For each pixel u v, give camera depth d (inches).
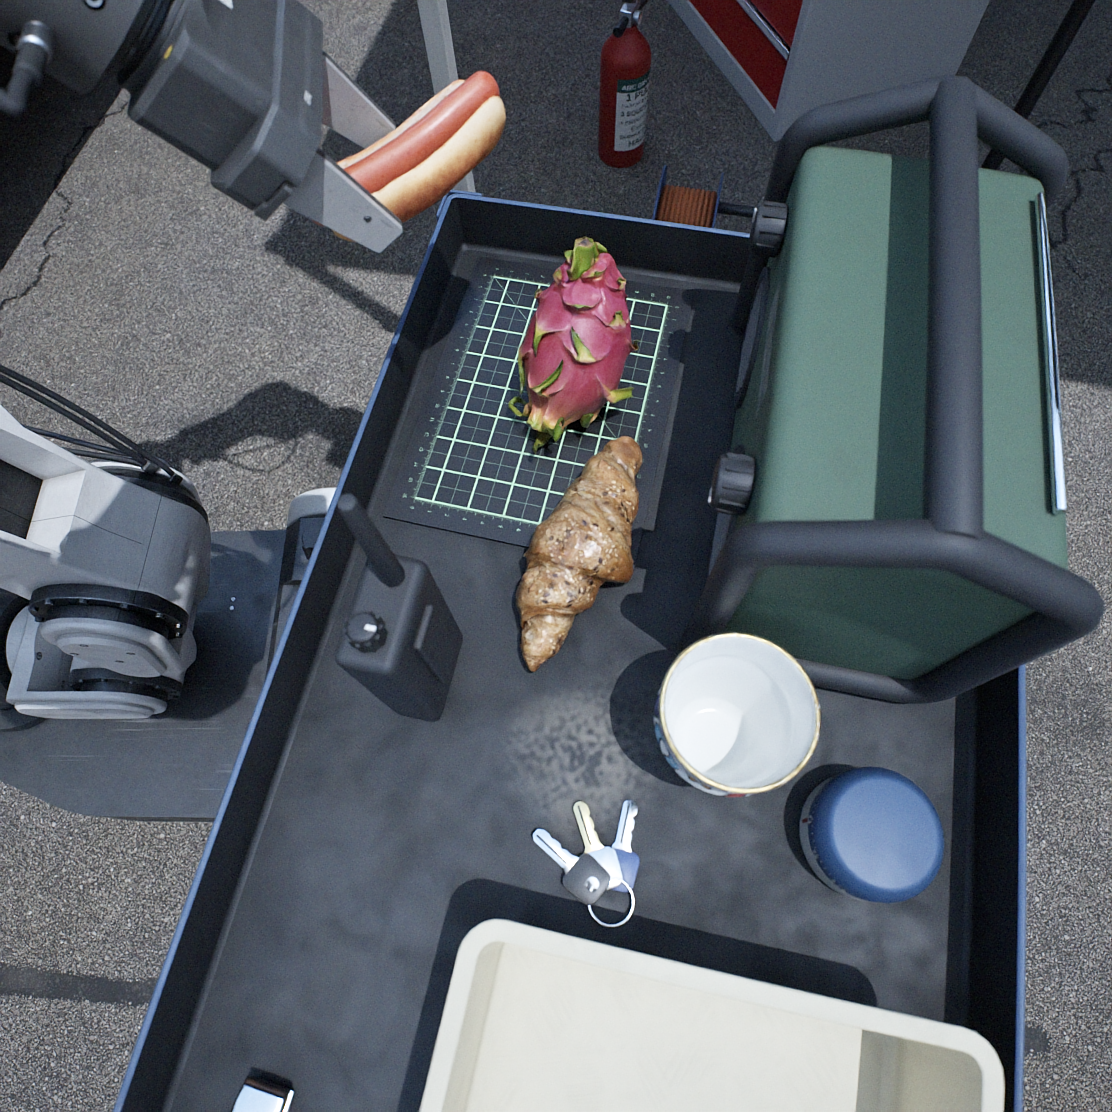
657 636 18.75
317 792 17.55
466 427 21.21
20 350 63.58
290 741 18.02
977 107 14.57
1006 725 16.20
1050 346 13.46
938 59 68.08
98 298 65.51
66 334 64.05
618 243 22.56
